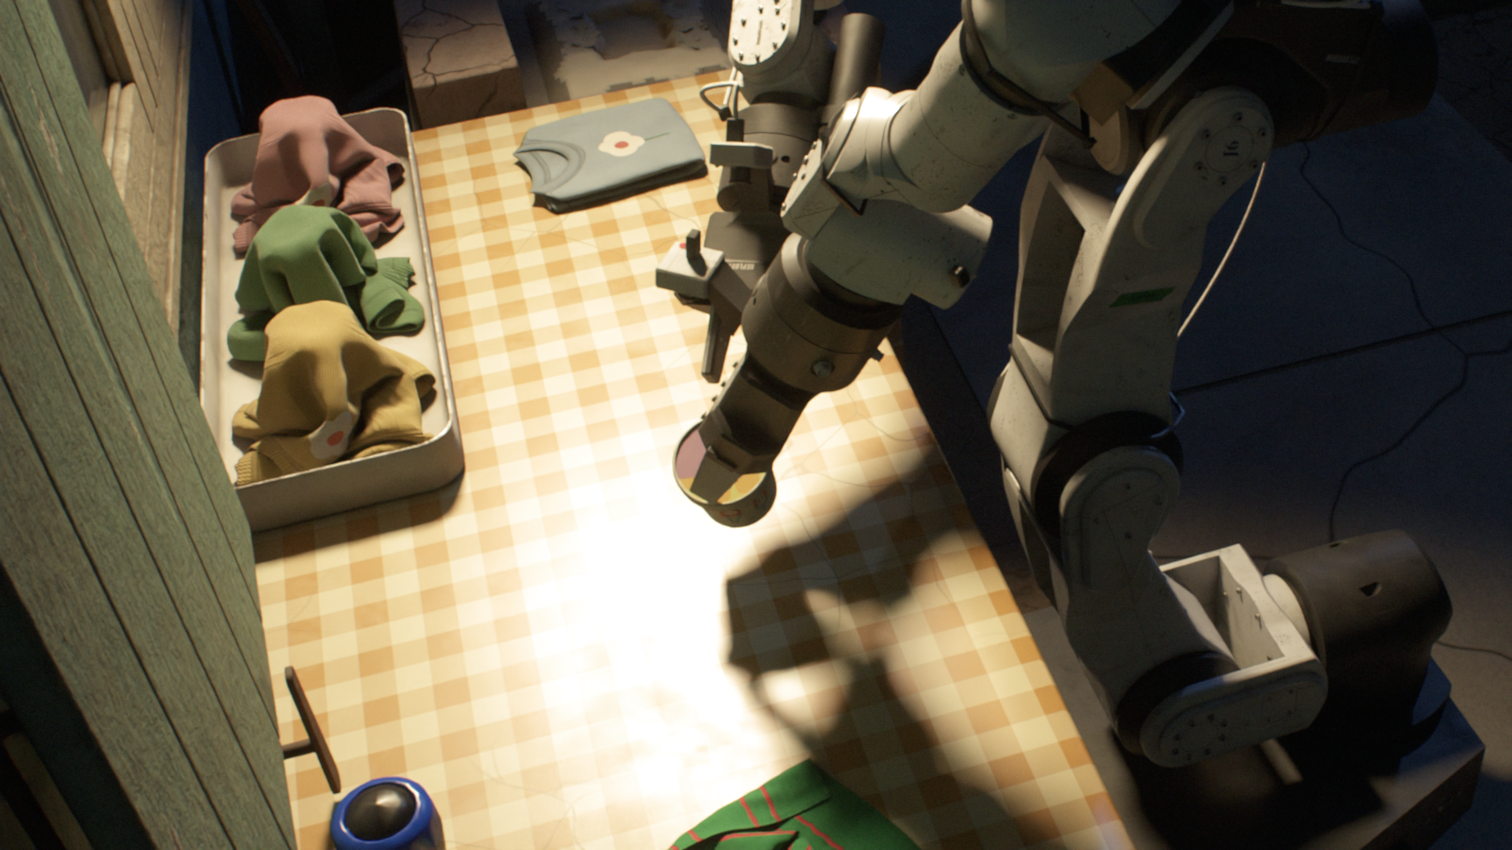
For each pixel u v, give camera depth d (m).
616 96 1.898
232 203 1.731
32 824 0.710
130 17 1.551
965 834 1.163
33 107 0.869
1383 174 3.128
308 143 1.655
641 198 1.745
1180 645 1.802
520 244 1.690
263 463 1.423
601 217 1.721
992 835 1.162
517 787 1.198
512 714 1.248
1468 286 2.872
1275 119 1.416
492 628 1.311
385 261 1.633
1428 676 1.997
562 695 1.260
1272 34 1.367
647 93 1.901
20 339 0.708
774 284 1.149
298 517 1.394
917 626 1.304
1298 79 1.417
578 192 1.726
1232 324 2.808
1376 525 2.458
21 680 0.619
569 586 1.343
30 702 0.626
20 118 0.828
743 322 1.183
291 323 1.417
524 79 2.031
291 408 1.405
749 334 1.175
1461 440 2.588
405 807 1.045
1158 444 1.582
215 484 1.153
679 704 1.252
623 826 1.172
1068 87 0.927
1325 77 1.410
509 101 1.950
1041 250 1.553
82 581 0.700
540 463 1.450
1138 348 1.535
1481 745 1.946
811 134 1.345
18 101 0.834
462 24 2.004
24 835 0.892
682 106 1.878
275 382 1.395
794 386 1.176
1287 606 1.878
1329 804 1.891
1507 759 2.144
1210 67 1.375
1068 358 1.514
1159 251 1.439
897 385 1.515
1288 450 2.580
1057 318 1.607
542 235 1.701
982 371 2.733
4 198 0.748
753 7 1.367
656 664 1.281
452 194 1.761
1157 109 1.381
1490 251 2.945
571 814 1.181
